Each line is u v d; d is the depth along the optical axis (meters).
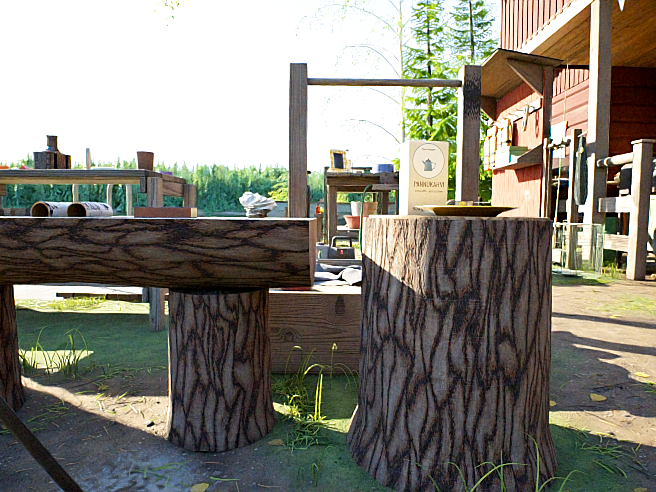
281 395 1.068
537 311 0.691
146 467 0.747
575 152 3.534
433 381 0.683
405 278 0.707
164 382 1.141
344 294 1.198
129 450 0.806
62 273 0.817
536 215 4.240
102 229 0.748
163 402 1.022
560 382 1.170
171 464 0.772
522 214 4.567
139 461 0.774
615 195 5.583
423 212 0.872
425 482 0.683
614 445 0.834
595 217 3.562
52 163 1.778
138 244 0.751
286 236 0.749
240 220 0.739
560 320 1.874
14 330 0.975
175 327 0.835
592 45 3.535
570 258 3.601
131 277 0.809
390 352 0.733
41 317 1.799
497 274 0.665
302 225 0.744
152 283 0.830
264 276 0.798
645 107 5.490
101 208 0.910
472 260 0.664
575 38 4.633
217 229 0.742
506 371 0.674
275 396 1.070
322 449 0.828
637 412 0.980
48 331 1.596
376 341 0.764
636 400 1.048
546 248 0.695
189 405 0.823
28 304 2.028
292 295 1.200
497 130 5.121
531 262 0.681
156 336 1.568
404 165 0.887
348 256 3.454
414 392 0.703
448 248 0.665
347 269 1.598
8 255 0.777
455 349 0.676
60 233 0.756
